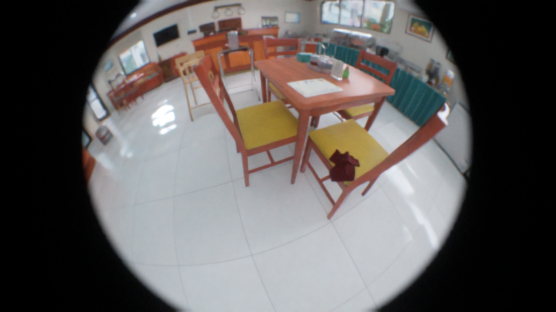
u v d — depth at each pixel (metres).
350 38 2.344
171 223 0.720
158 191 0.895
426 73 1.249
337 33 2.629
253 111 0.911
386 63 0.749
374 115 0.755
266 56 1.108
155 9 1.511
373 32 2.029
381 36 1.899
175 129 1.519
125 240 0.471
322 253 0.631
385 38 1.834
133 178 0.946
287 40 1.084
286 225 0.783
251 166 1.122
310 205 0.875
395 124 1.527
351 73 0.709
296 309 0.369
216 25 3.087
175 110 1.896
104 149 1.256
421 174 0.917
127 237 0.501
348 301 0.354
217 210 0.845
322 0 2.766
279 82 0.544
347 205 0.847
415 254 0.425
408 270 0.359
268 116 0.861
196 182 0.998
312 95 0.453
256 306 0.386
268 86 1.312
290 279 0.525
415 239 0.513
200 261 0.566
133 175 0.973
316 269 0.559
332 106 0.534
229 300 0.399
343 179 0.539
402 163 1.053
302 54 0.788
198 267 0.532
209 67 0.561
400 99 1.710
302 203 0.890
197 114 1.735
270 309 0.374
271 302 0.412
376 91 0.532
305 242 0.695
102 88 1.881
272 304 0.401
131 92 2.149
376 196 0.861
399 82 1.600
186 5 2.113
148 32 2.063
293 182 0.966
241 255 0.634
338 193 0.923
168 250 0.564
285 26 3.895
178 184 0.970
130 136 1.481
